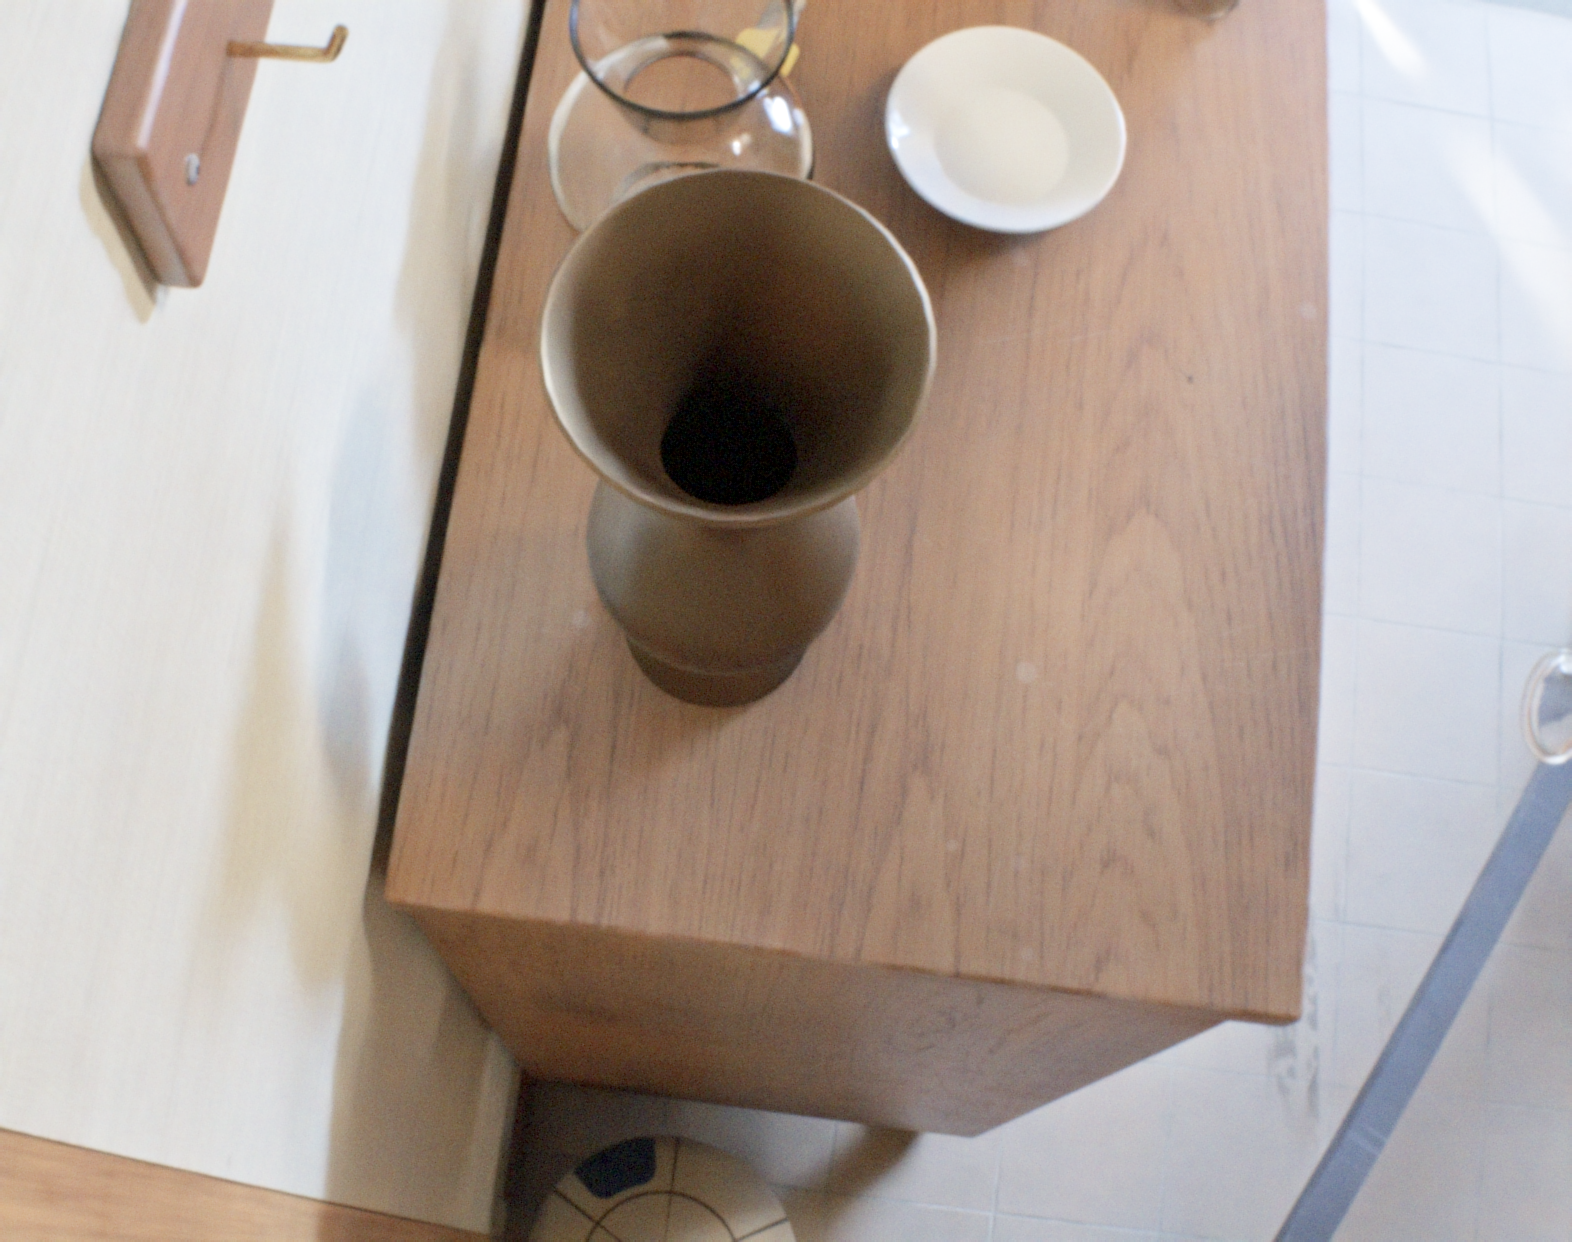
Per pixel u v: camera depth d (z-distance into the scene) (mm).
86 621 434
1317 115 896
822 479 611
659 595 705
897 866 806
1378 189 1939
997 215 865
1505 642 1808
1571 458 1857
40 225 372
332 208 606
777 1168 1699
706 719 824
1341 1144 1556
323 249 602
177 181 414
